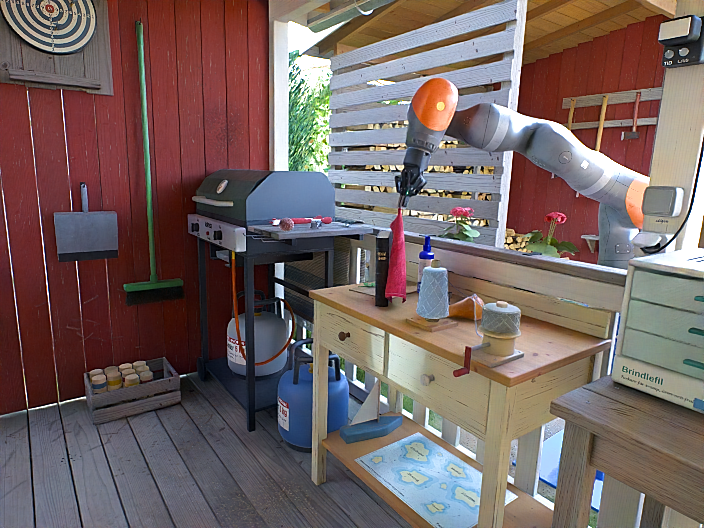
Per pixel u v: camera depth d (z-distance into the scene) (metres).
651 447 0.662
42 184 2.005
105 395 2.018
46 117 1.972
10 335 2.035
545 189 4.503
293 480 1.709
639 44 3.730
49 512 1.519
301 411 1.824
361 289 1.591
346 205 4.027
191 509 1.550
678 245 1.026
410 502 1.355
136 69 2.135
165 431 2.002
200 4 2.244
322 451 1.669
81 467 1.748
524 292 1.356
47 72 1.933
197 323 2.517
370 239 1.963
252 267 1.881
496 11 2.498
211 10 2.277
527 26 3.844
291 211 1.939
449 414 1.109
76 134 2.045
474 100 2.667
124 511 1.546
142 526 1.471
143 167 2.225
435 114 1.308
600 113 4.023
